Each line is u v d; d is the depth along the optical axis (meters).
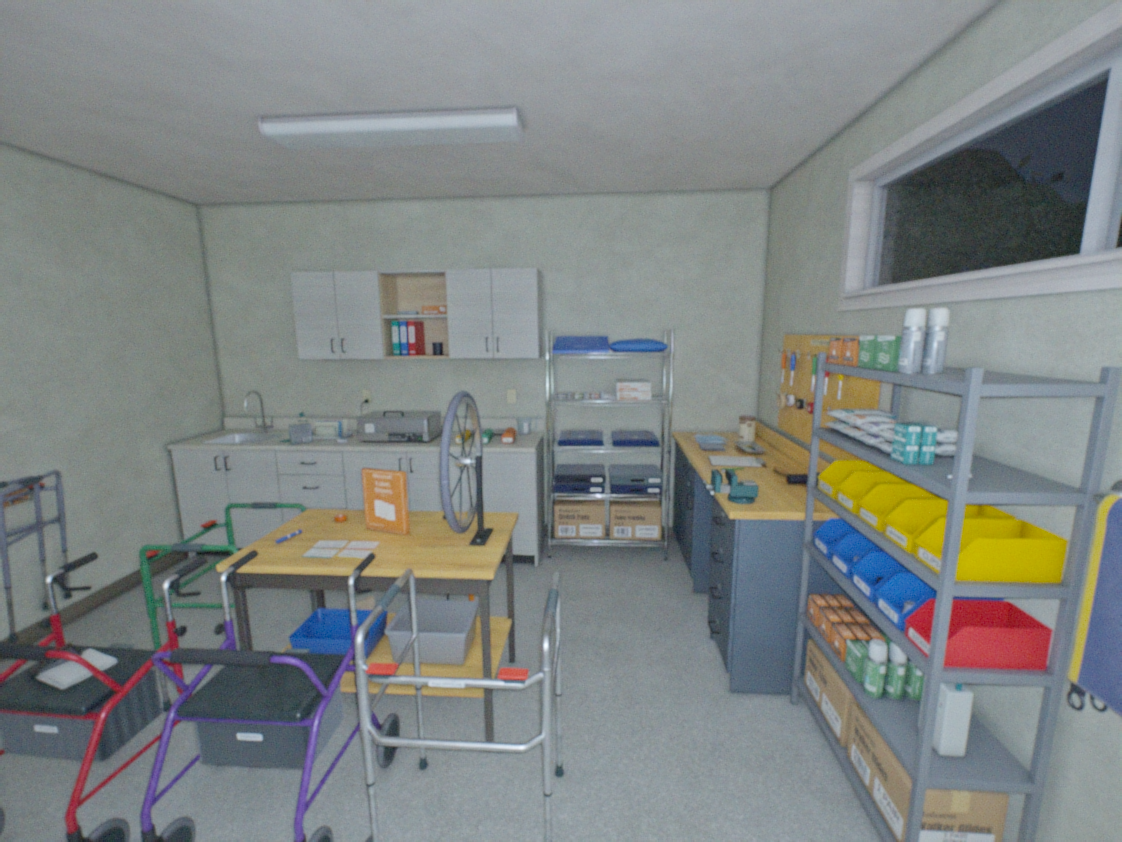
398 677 1.421
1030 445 1.476
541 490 3.967
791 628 2.342
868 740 1.735
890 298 2.174
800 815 1.807
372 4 1.591
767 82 2.114
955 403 1.786
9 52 1.844
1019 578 1.327
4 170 2.716
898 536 1.559
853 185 2.494
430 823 1.789
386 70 1.992
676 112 2.398
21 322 2.799
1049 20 1.420
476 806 1.851
